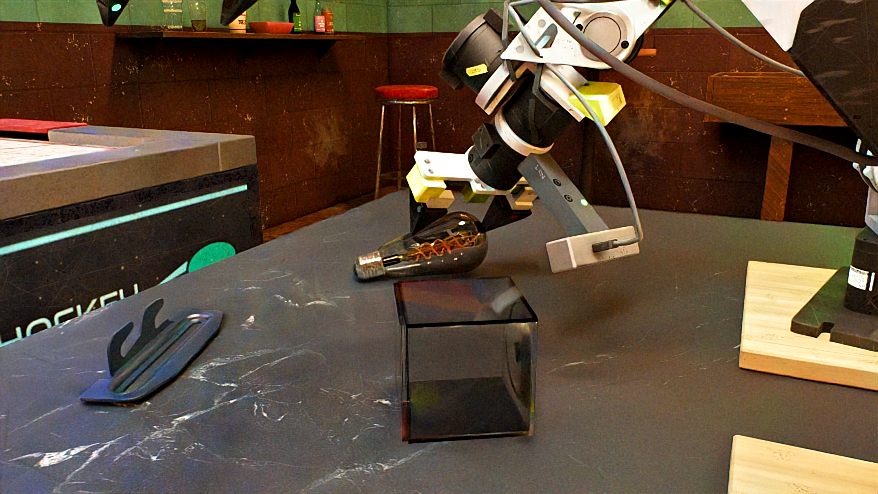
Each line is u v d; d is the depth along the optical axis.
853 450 0.399
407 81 4.704
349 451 0.401
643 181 4.178
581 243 0.545
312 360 0.518
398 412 0.444
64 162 0.958
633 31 0.521
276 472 0.382
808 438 0.411
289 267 0.739
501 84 0.576
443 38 4.510
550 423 0.430
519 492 0.363
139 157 1.021
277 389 0.475
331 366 0.508
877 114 0.201
